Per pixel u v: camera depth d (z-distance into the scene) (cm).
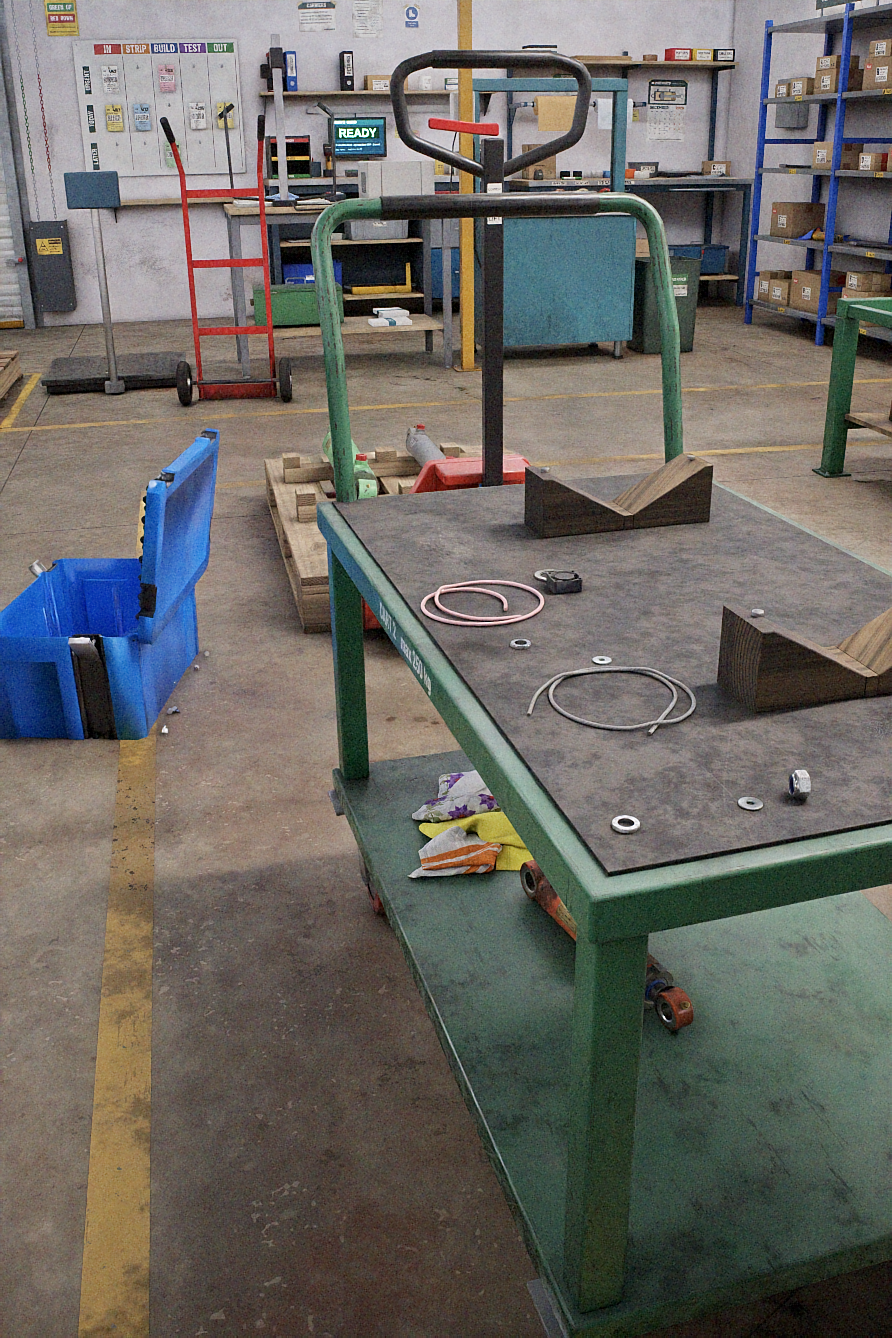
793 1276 100.0
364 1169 135.3
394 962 170.3
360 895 185.8
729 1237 102.3
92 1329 116.3
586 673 109.6
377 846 161.8
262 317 616.2
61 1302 119.3
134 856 196.7
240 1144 139.0
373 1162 136.3
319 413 524.8
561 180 785.8
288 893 186.6
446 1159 136.6
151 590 224.1
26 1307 118.7
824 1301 118.1
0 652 229.2
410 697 252.5
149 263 815.7
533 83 603.4
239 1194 132.2
